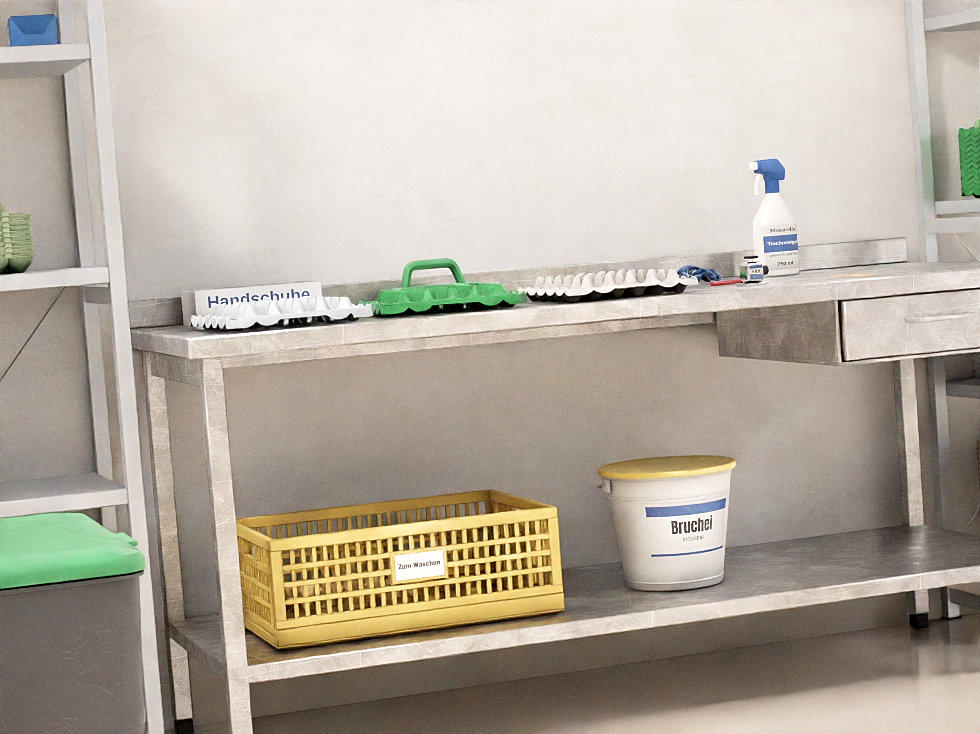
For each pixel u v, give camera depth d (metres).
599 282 4.572
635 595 4.736
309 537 4.402
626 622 4.530
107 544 2.614
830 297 4.613
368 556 4.444
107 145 4.437
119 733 2.574
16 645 2.527
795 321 4.839
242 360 4.873
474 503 4.920
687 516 4.721
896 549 5.082
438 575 4.492
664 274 4.624
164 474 4.818
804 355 4.814
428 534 4.887
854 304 4.654
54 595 2.537
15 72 4.610
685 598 4.655
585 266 5.171
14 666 2.529
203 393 4.240
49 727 2.547
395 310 4.413
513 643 4.453
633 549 4.772
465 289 4.520
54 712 2.548
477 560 4.518
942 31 5.456
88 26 4.417
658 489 4.708
